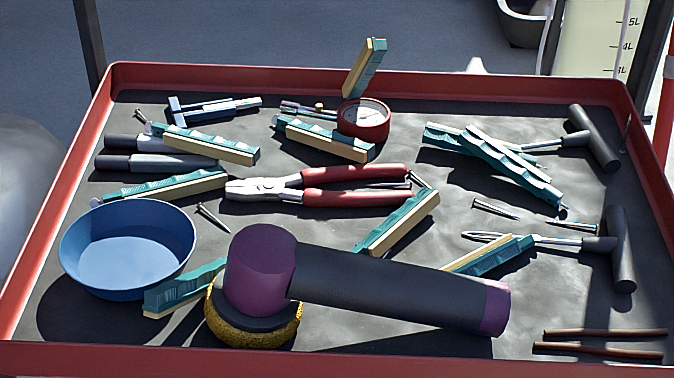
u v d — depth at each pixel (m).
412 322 0.615
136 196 0.740
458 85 0.890
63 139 1.601
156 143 0.804
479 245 0.719
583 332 0.639
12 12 1.994
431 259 0.704
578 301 0.670
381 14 2.025
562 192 0.777
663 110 1.126
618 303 0.669
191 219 0.738
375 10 2.041
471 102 0.893
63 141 1.596
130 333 0.635
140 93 0.894
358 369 0.594
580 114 0.848
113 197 0.739
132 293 0.633
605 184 0.788
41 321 0.642
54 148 1.147
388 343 0.632
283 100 0.854
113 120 0.854
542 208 0.759
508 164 0.774
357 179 0.786
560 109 0.886
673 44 1.094
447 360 0.584
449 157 0.816
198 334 0.635
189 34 1.929
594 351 0.625
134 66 0.889
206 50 1.874
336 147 0.797
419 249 0.713
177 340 0.630
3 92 1.724
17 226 1.004
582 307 0.665
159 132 0.803
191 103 0.881
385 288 0.597
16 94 1.719
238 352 0.586
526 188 0.769
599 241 0.704
